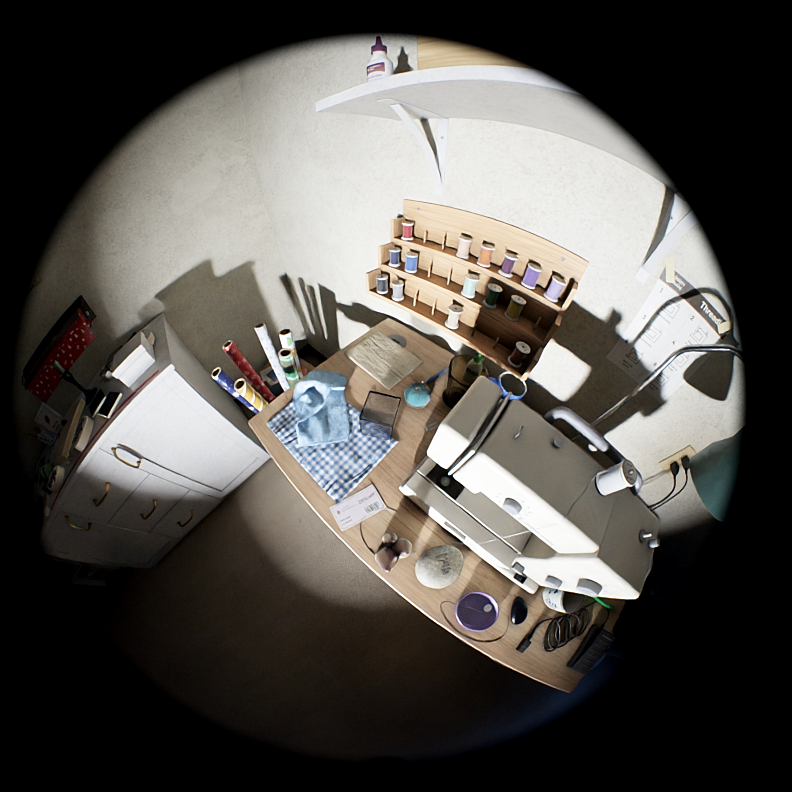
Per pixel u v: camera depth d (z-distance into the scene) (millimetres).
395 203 454
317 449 522
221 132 370
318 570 937
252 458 1115
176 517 821
